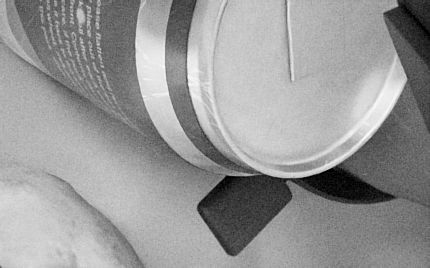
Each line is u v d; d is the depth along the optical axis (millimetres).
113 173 287
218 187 265
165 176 300
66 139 271
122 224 296
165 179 301
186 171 305
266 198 275
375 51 178
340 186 327
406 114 240
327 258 368
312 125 173
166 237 310
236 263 336
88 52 175
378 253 389
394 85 182
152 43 156
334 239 367
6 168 204
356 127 182
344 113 178
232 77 157
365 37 174
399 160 256
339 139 181
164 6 153
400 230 393
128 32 159
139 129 179
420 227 402
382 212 381
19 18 202
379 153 262
